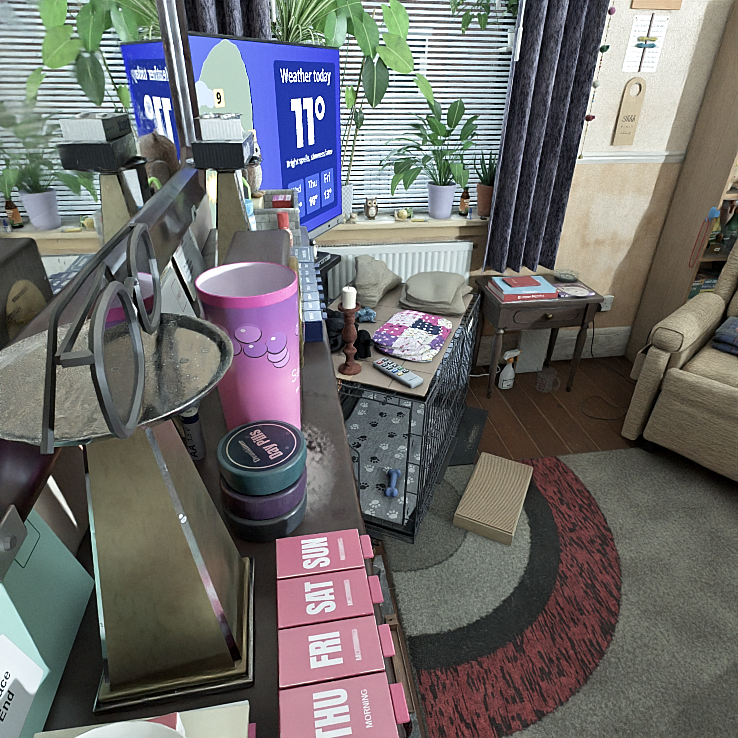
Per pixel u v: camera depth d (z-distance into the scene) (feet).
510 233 7.855
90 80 1.380
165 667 0.877
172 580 0.810
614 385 9.111
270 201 3.487
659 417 6.836
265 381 1.235
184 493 0.797
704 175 7.833
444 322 6.322
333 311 6.305
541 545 5.972
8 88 0.957
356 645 0.890
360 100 7.479
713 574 5.655
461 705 4.452
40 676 0.877
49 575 0.964
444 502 6.549
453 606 5.275
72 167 1.221
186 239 2.581
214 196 4.635
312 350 2.021
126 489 0.734
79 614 1.018
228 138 2.081
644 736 4.262
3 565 0.718
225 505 1.201
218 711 0.807
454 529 6.164
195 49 4.066
